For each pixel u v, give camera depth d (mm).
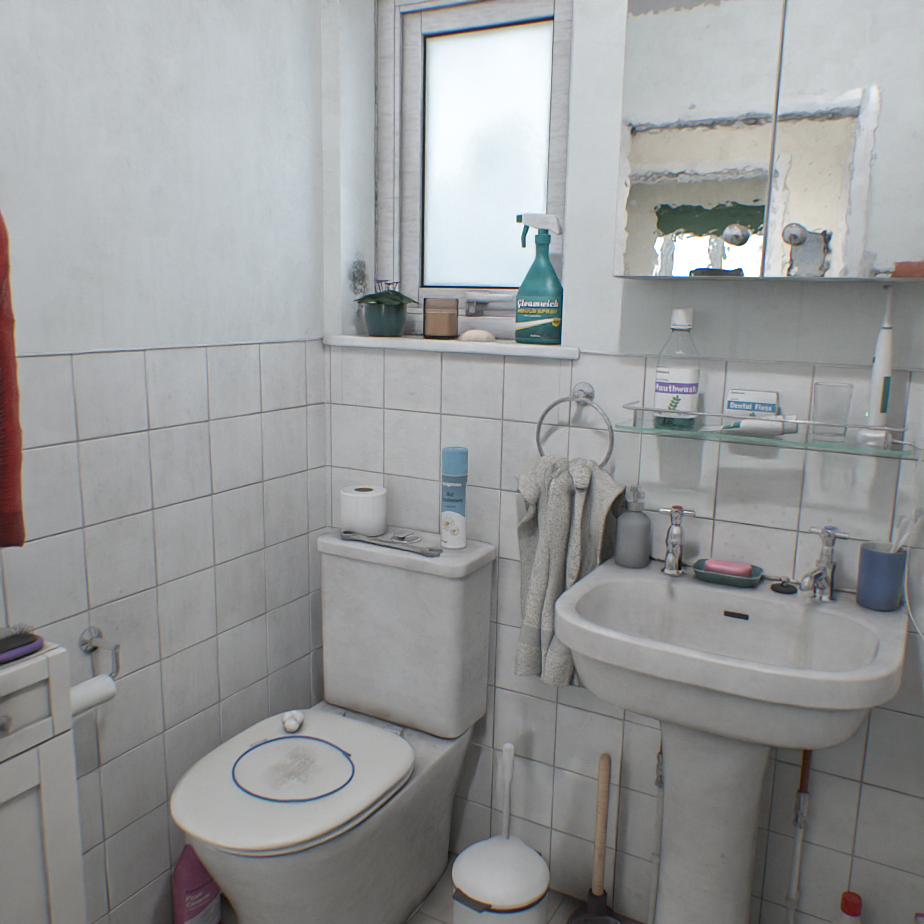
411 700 1876
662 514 1652
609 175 1673
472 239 2026
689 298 1636
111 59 1477
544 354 1777
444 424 1943
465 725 1877
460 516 1839
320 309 2041
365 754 1693
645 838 1865
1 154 1328
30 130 1364
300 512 2060
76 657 1551
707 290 1618
